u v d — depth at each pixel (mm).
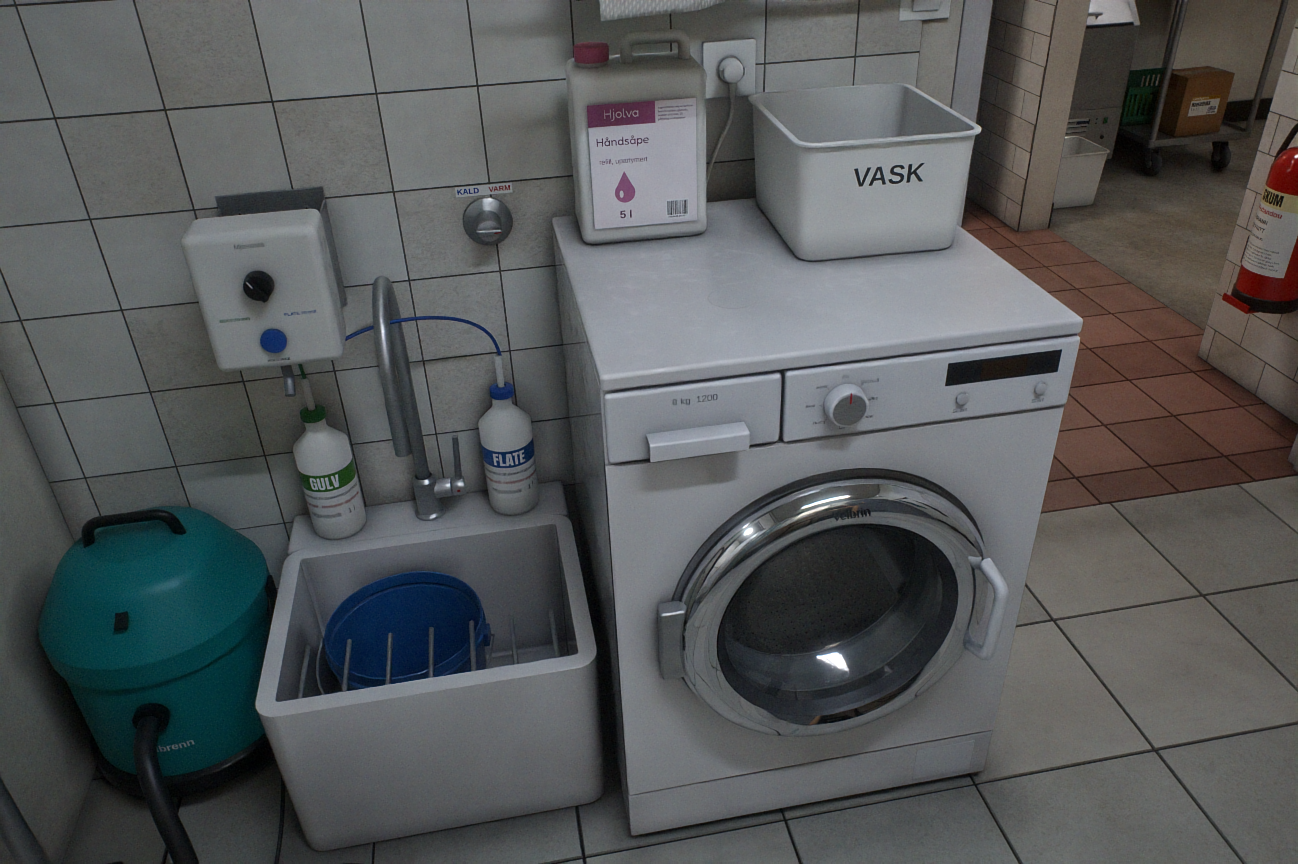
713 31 1510
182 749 1578
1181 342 2947
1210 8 4604
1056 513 2258
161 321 1584
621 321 1237
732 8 1497
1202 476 2362
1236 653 1871
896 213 1352
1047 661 1870
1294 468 2371
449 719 1467
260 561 1649
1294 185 2258
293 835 1602
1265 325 2600
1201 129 4231
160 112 1425
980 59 1622
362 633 1731
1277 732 1710
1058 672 1845
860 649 1499
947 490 1304
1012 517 1351
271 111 1452
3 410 1573
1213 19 4635
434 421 1772
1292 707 1756
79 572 1495
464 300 1661
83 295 1540
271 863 1560
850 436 1228
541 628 1882
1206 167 4331
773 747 1508
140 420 1665
